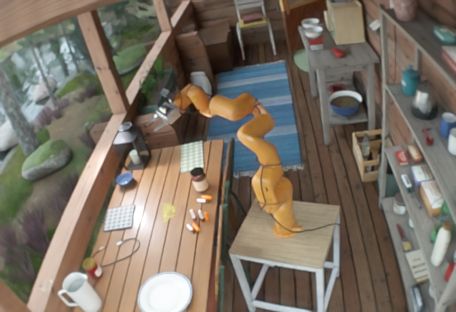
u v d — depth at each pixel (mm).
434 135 1557
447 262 1504
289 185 1670
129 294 1611
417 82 1799
